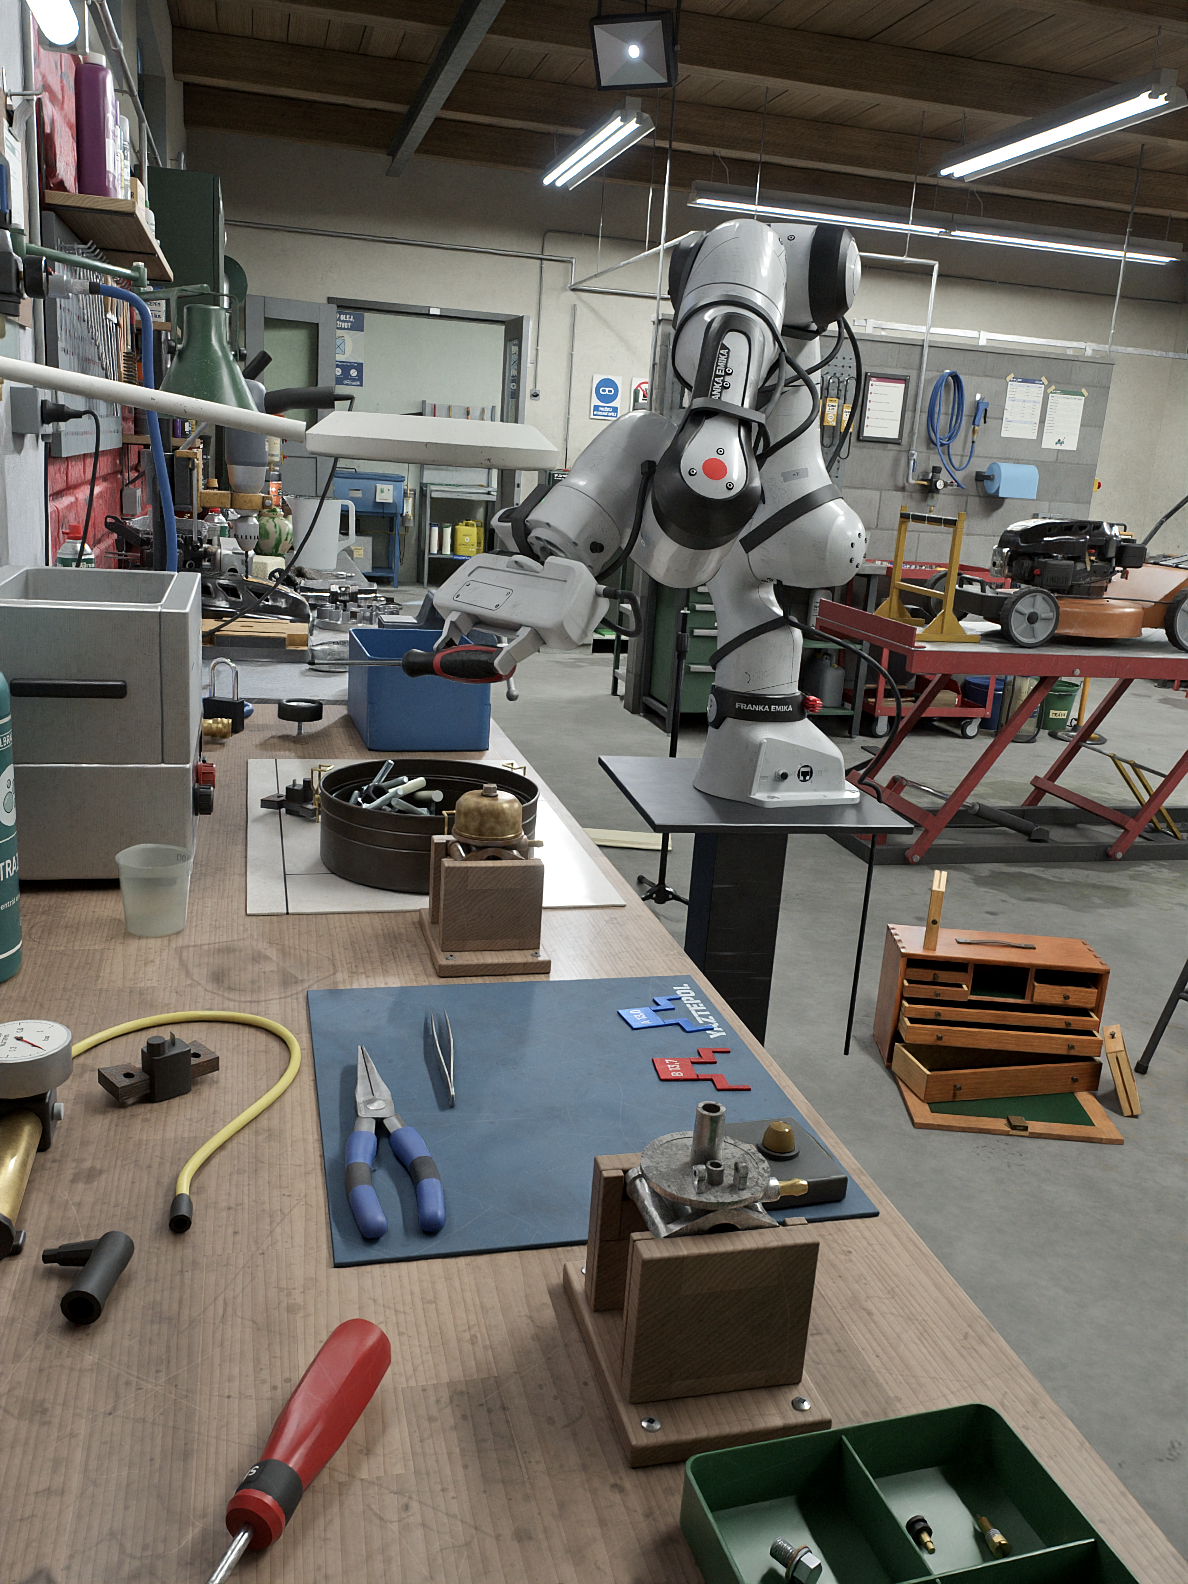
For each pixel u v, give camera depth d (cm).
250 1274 62.7
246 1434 52.7
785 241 140.4
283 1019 89.9
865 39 554.9
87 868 110.1
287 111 723.9
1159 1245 227.8
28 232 213.9
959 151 579.1
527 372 830.9
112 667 106.3
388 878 115.1
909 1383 58.4
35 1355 56.3
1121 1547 50.2
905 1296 64.5
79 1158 71.4
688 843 444.2
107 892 111.4
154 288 363.6
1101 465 952.4
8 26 196.2
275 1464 48.4
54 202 227.2
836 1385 58.0
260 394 222.6
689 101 670.6
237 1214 67.4
